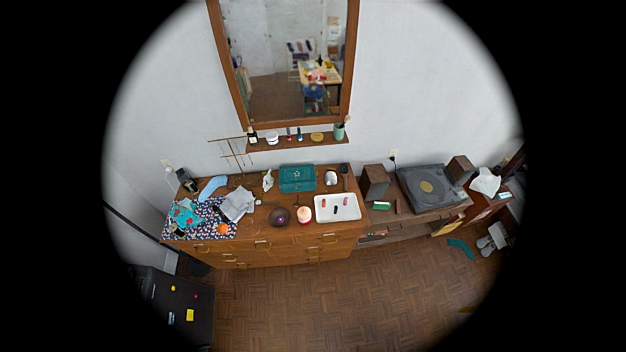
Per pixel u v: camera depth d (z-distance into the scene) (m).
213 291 1.306
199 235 0.861
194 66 0.633
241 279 1.448
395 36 0.638
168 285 0.827
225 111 0.823
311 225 0.905
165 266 1.338
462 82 0.810
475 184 1.354
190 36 0.539
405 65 0.740
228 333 1.137
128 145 0.847
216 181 1.102
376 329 1.162
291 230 0.889
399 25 0.601
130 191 1.100
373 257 1.567
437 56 0.703
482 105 0.935
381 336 1.121
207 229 0.885
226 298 1.330
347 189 1.029
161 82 0.645
